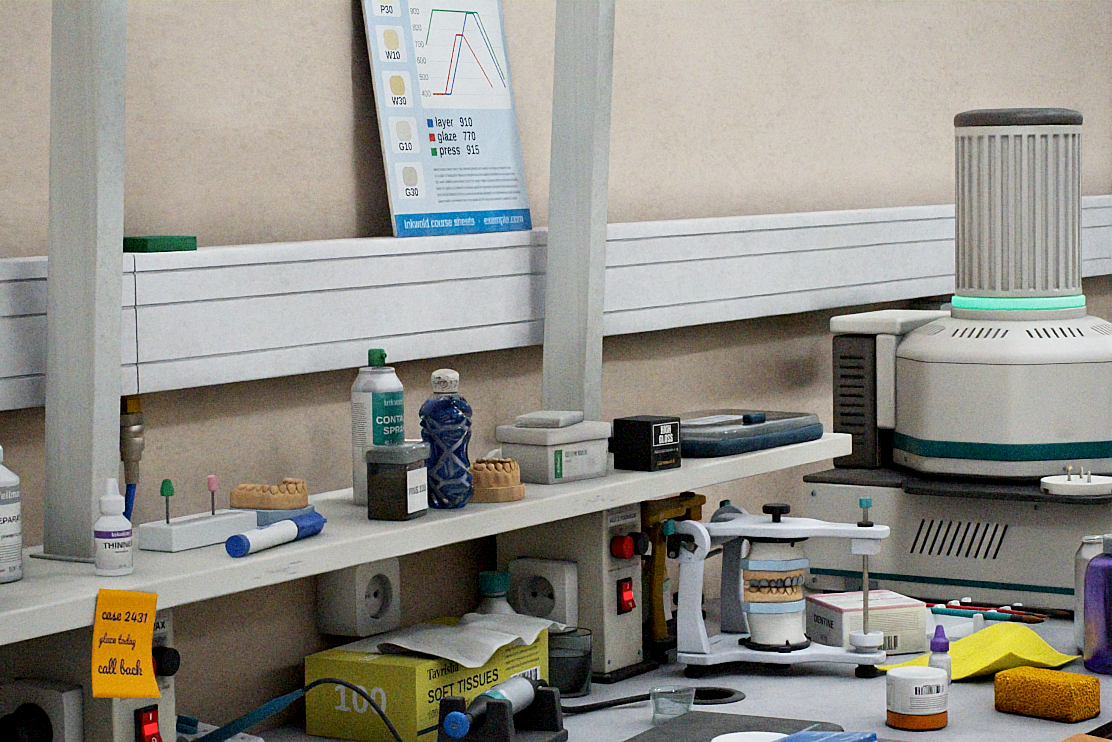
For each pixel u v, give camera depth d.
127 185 2.229
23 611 1.823
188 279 2.205
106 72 1.995
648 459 2.547
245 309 2.268
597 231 2.591
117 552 1.957
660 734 2.215
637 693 2.529
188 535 2.084
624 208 2.888
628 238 2.782
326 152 2.451
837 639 2.693
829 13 3.273
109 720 2.008
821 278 3.146
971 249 3.028
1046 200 2.992
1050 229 2.993
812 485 3.059
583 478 2.493
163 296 2.180
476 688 2.395
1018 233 2.994
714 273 2.934
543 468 2.461
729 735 2.049
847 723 2.383
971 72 3.624
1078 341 2.955
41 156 2.143
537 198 2.745
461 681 2.372
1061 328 2.976
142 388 2.162
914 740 2.310
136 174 2.238
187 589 1.964
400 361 2.459
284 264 2.311
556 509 2.377
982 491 2.897
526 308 2.626
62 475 2.040
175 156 2.278
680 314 2.875
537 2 2.735
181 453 2.296
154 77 2.253
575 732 2.364
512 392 2.718
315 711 2.364
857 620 2.684
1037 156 2.983
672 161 2.969
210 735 2.110
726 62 3.064
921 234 3.369
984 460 2.957
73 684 2.027
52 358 2.037
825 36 3.266
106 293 2.017
